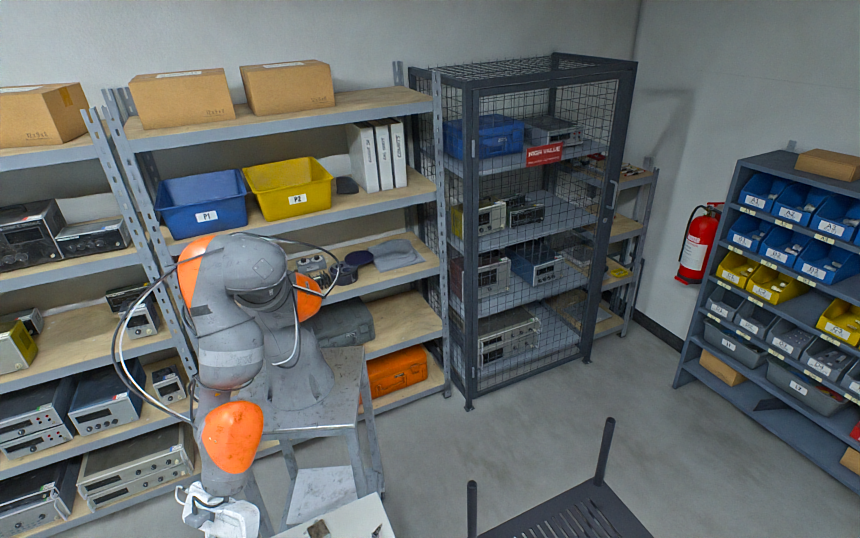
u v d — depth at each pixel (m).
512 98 2.606
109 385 2.060
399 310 2.719
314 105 1.876
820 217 1.881
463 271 2.508
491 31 2.401
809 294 2.215
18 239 1.592
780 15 2.086
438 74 1.909
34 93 1.460
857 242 1.793
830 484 2.231
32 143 1.525
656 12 2.635
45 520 2.068
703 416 2.613
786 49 2.097
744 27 2.234
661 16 2.613
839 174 1.849
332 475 2.016
